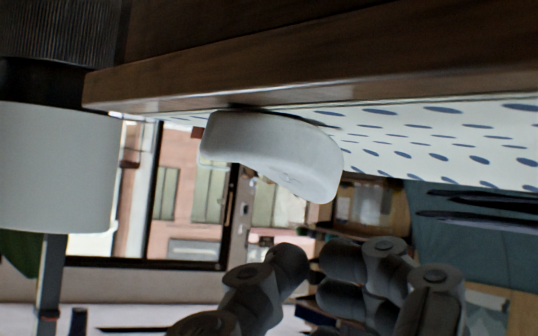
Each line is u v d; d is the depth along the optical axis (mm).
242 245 8107
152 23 397
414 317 175
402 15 191
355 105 256
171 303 7633
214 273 7918
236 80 273
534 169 367
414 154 440
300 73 233
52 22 949
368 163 511
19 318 6079
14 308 6425
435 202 3566
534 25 152
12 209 946
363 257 217
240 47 273
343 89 223
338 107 265
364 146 466
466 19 170
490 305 3889
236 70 274
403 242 218
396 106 238
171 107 379
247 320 194
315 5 251
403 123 290
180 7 363
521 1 155
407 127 305
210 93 294
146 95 359
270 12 279
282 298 221
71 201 975
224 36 313
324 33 223
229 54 281
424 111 240
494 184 415
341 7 236
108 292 7208
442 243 3620
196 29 341
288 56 241
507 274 3293
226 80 281
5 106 951
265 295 209
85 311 5152
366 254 215
